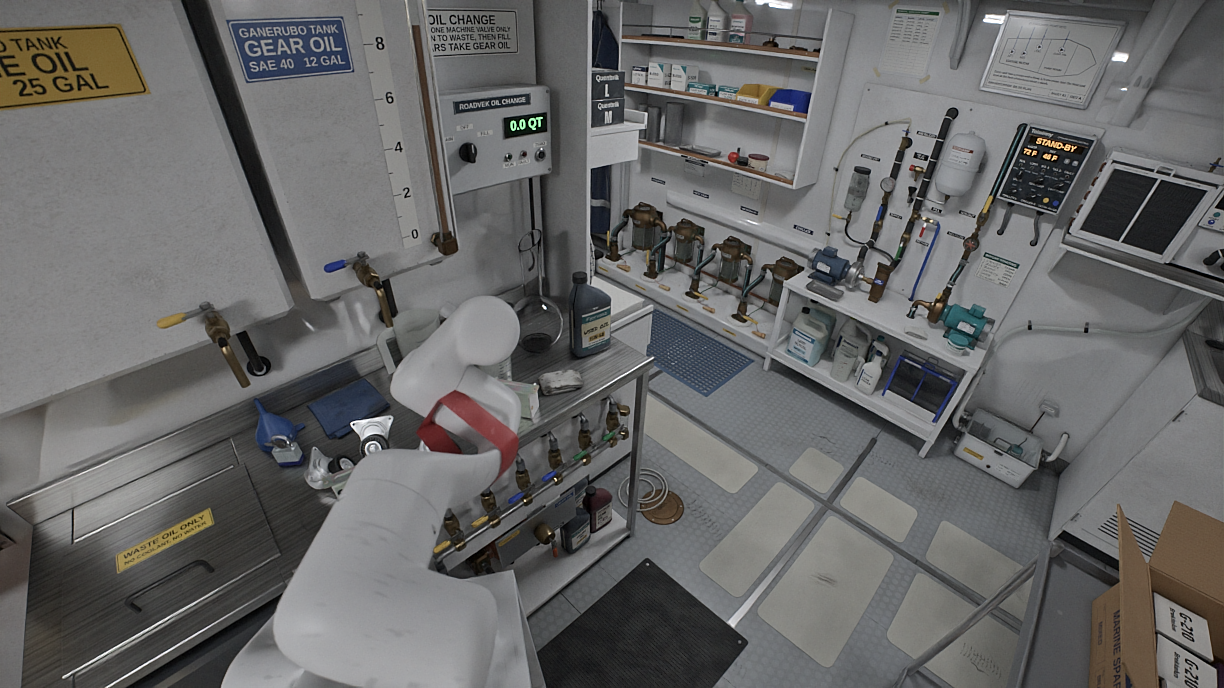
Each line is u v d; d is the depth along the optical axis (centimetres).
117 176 49.7
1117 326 174.2
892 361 257.7
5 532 74.4
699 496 200.0
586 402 116.1
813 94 201.9
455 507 112.0
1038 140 162.8
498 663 74.5
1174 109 135.7
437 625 27.6
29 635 61.5
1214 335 151.5
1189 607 66.3
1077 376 192.2
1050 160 162.7
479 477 42.1
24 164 43.4
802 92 226.5
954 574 170.2
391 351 122.1
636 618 156.1
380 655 25.7
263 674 38.5
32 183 44.5
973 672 140.6
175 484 87.3
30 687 56.1
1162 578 67.6
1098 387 187.5
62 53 41.8
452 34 95.7
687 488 203.2
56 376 53.1
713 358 278.7
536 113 109.1
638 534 183.9
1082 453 198.7
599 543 174.4
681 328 302.0
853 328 248.2
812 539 183.5
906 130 197.0
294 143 62.6
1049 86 158.9
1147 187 135.5
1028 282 192.7
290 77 58.2
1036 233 179.8
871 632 152.8
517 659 75.3
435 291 125.7
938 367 216.8
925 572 171.3
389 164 74.3
